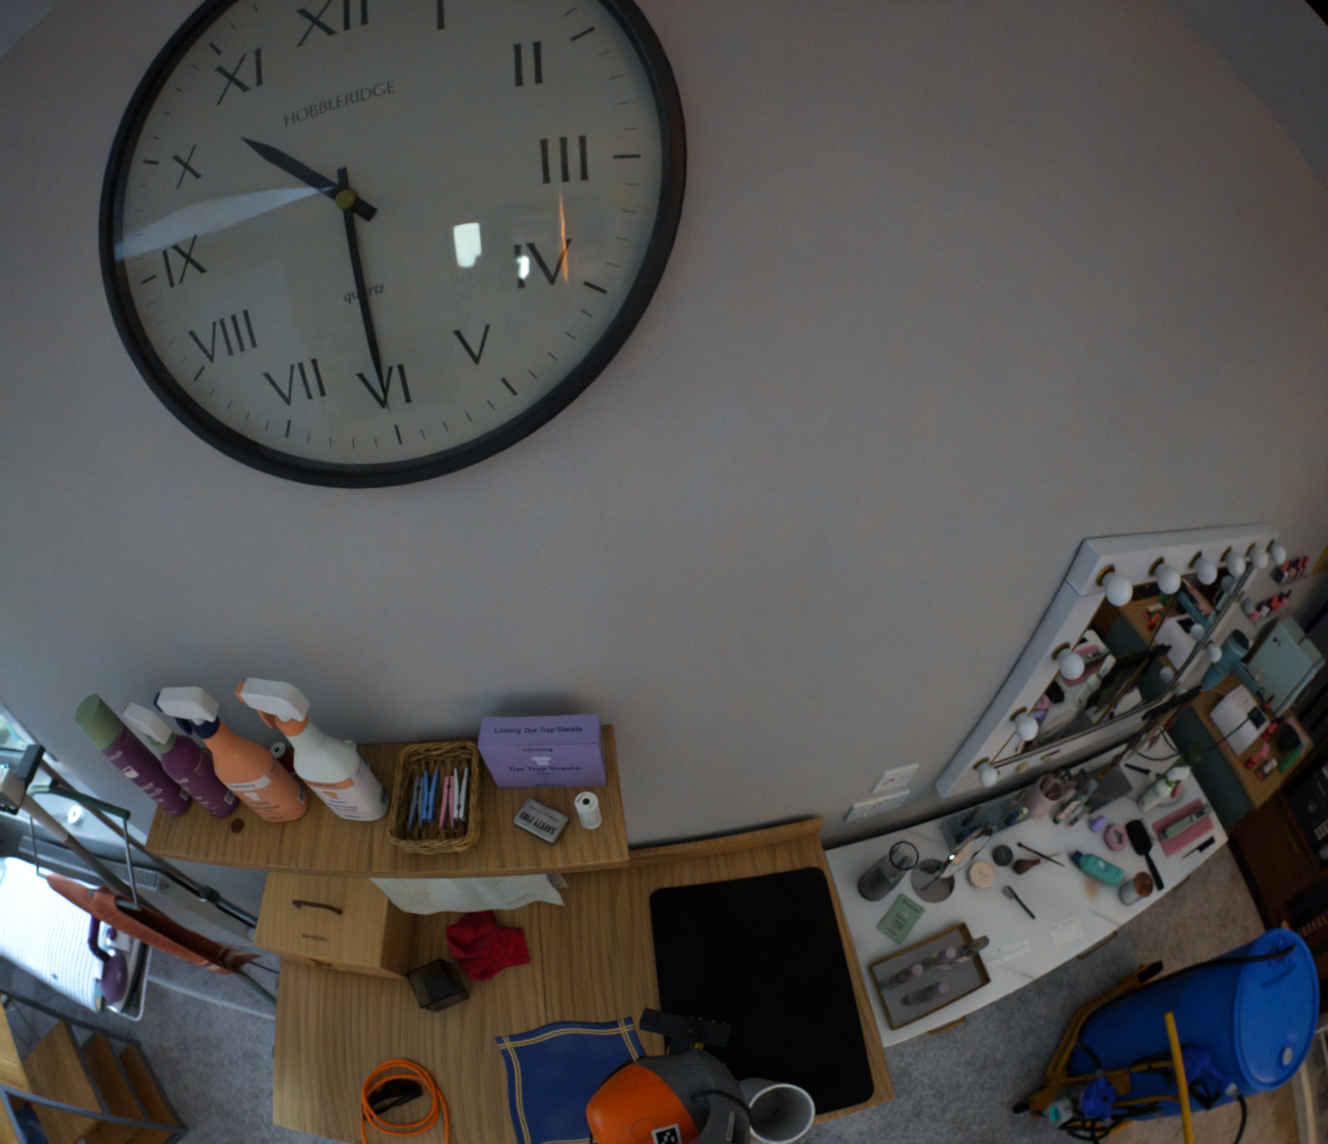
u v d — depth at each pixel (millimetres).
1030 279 377
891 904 1038
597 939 906
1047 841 1086
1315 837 896
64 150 138
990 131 280
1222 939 1122
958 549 603
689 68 255
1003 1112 967
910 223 345
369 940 760
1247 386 459
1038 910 953
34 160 123
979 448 506
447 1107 623
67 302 236
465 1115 616
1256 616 940
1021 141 283
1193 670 1130
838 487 520
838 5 214
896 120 283
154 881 973
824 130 292
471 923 898
